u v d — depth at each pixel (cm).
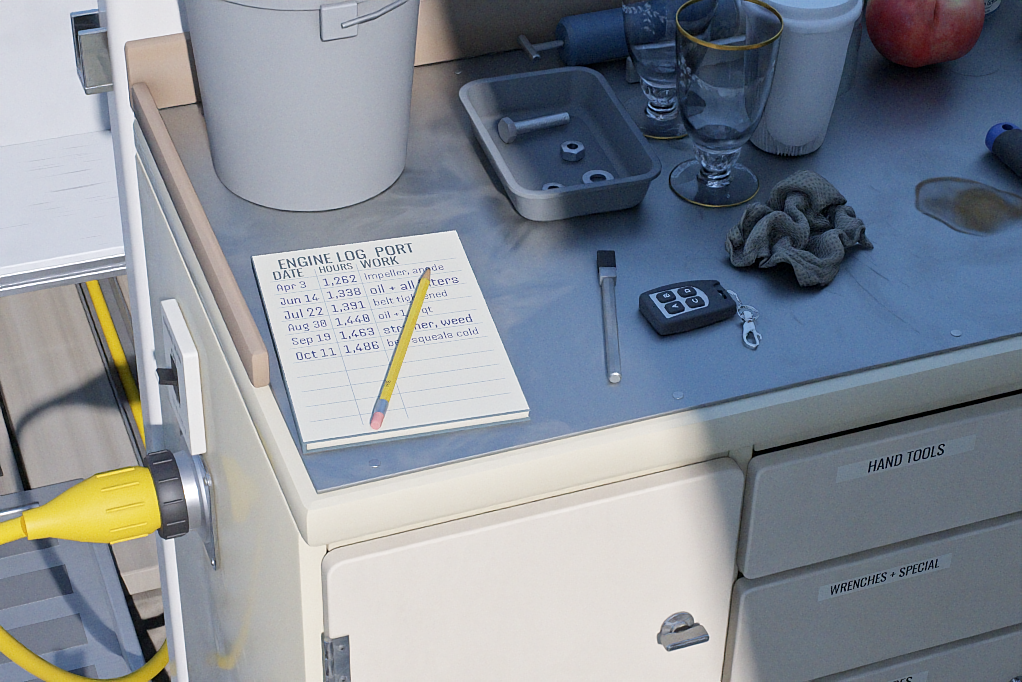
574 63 171.9
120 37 165.1
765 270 151.5
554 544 140.8
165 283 167.6
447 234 152.5
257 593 154.4
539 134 164.8
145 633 254.1
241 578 160.4
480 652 144.5
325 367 140.0
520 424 137.2
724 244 153.9
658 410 138.6
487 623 143.0
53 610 242.2
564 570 142.6
